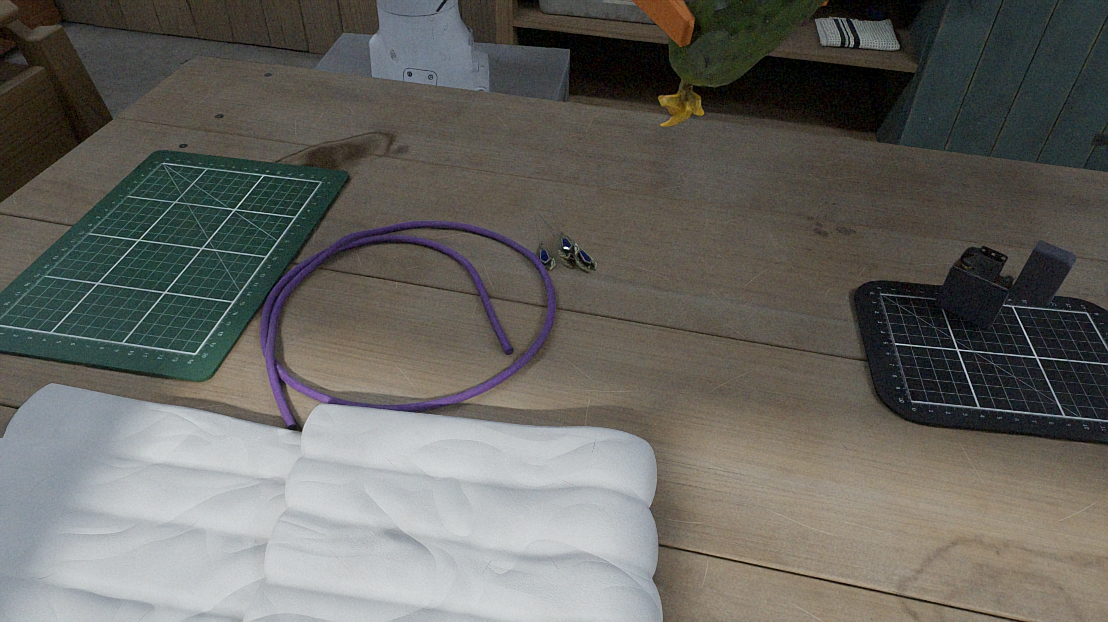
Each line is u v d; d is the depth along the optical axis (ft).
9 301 1.724
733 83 7.546
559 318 1.742
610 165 2.223
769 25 1.055
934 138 6.049
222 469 1.386
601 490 1.281
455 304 1.768
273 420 1.507
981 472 1.455
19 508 1.307
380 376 1.599
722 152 2.291
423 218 2.010
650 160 2.248
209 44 8.831
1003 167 2.266
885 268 1.902
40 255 1.863
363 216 2.011
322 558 1.209
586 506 1.255
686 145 2.316
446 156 2.238
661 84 7.494
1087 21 5.289
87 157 2.188
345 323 1.714
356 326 1.707
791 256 1.928
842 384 1.613
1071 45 5.408
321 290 1.793
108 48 8.692
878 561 1.313
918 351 1.674
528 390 1.580
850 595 1.267
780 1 1.028
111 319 1.689
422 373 1.608
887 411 1.561
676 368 1.636
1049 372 1.637
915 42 5.984
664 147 2.304
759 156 2.279
